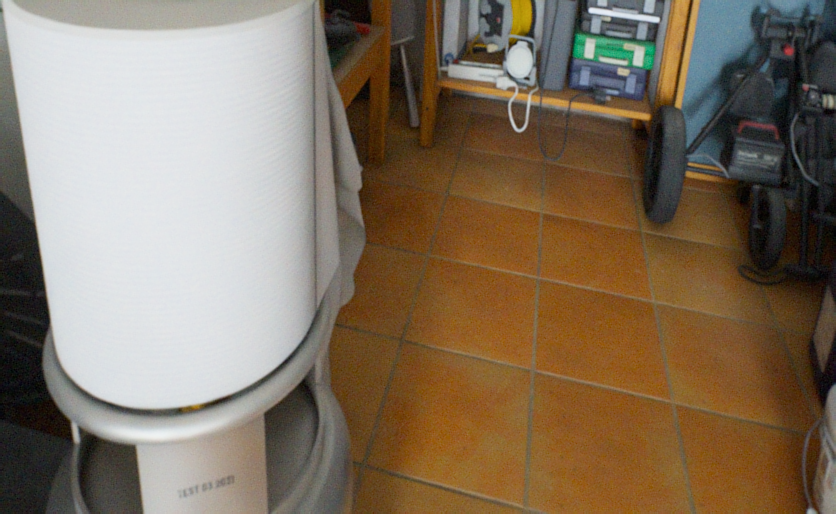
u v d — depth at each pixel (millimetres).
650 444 1330
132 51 395
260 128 452
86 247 441
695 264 1886
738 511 1214
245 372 498
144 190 424
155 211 430
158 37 397
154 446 482
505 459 1273
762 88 2008
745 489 1255
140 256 439
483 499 1198
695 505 1218
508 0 2357
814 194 1907
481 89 2287
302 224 520
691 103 2272
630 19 2214
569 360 1517
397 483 1211
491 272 1782
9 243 573
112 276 444
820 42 1977
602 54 2239
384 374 1437
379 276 1729
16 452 874
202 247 448
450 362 1483
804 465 1204
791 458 1326
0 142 830
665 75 2137
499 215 2033
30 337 656
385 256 1807
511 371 1473
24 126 448
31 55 411
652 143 2137
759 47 2171
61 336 491
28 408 1291
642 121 2672
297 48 472
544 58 2276
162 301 452
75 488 558
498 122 2634
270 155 465
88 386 485
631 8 2179
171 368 470
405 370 1452
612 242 1951
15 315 632
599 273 1814
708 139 2297
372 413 1343
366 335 1536
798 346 1618
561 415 1377
